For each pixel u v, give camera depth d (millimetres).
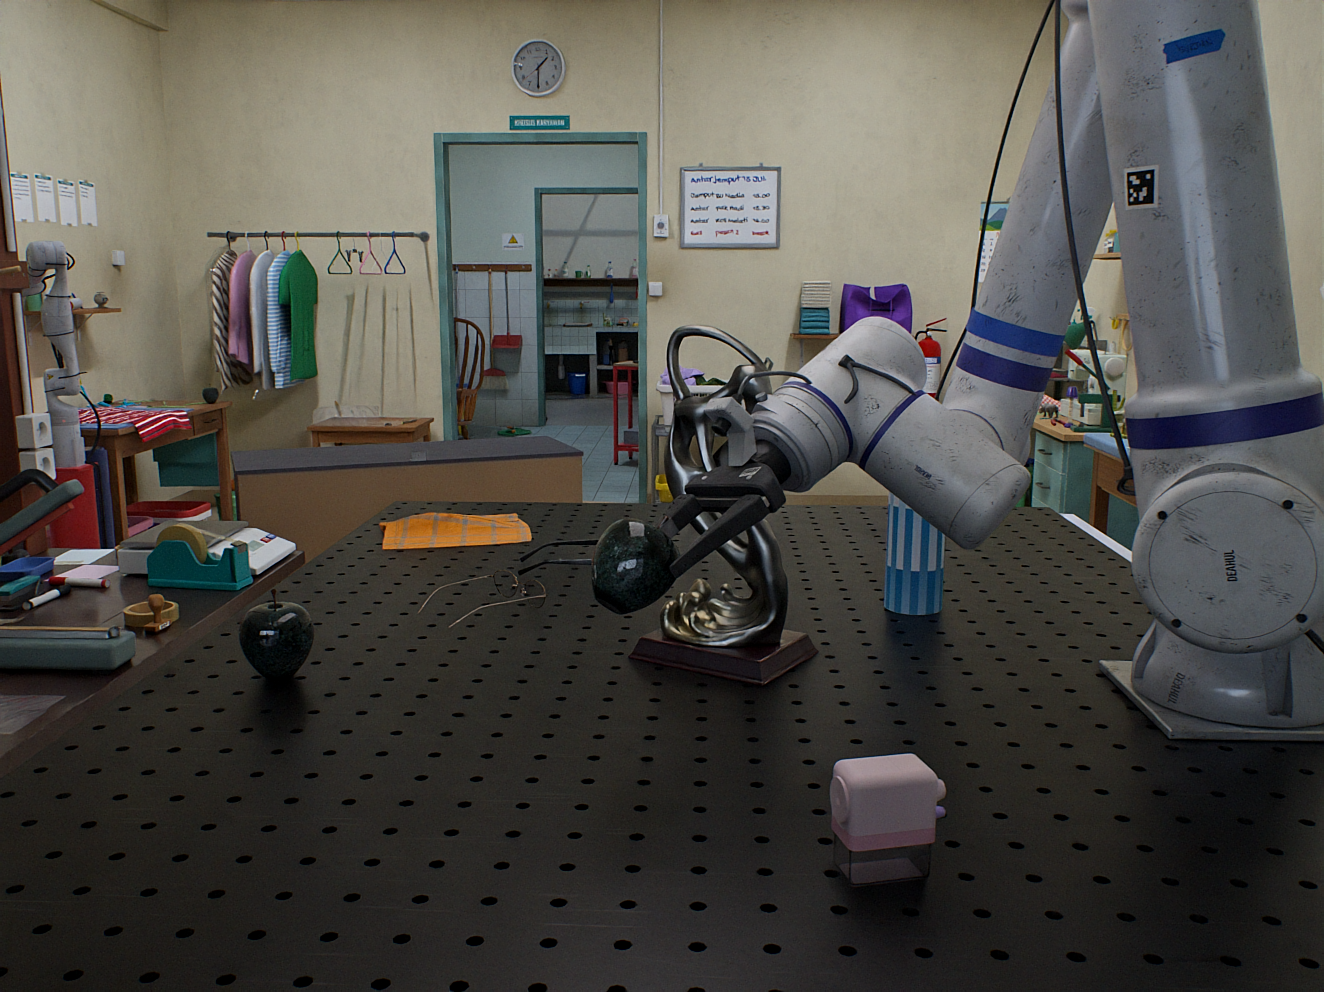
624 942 786
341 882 860
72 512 3937
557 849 910
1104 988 732
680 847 914
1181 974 747
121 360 6100
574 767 1063
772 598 1318
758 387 1291
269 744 1115
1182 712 1165
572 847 914
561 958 764
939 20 6304
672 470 1356
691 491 1164
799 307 6621
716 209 6528
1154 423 999
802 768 1062
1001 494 1097
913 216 6502
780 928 800
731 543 1334
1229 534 960
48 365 5420
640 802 992
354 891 848
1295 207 3984
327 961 761
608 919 811
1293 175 4000
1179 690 1165
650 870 878
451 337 6801
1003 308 1200
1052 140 1153
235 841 923
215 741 1122
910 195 6481
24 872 874
